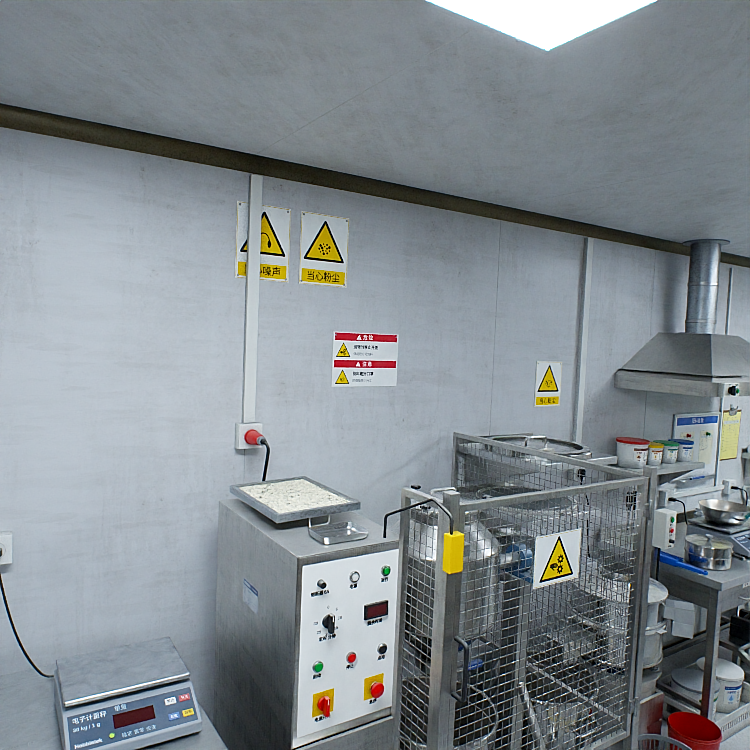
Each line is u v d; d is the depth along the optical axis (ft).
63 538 6.211
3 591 5.557
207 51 4.346
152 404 6.592
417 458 8.561
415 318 8.375
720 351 10.225
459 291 8.755
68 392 6.144
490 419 9.254
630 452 10.376
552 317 9.819
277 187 7.179
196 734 5.101
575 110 5.153
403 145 6.297
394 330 8.204
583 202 8.449
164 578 6.789
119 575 6.530
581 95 4.837
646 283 11.075
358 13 3.750
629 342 10.927
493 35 3.949
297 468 7.575
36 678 5.798
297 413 7.523
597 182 7.386
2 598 5.954
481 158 6.628
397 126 5.738
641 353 10.975
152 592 6.729
